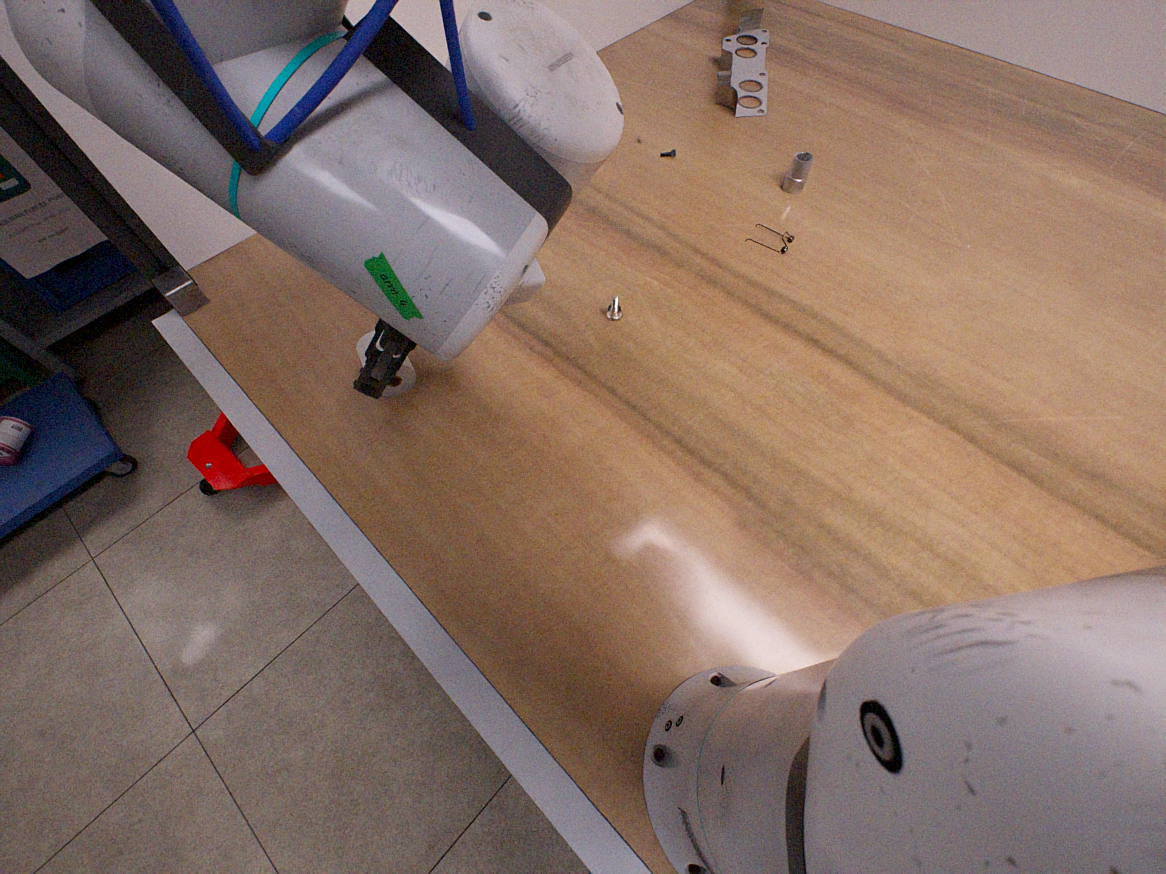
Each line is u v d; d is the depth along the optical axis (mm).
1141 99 806
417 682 1204
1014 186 716
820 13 999
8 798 1105
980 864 58
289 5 182
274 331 613
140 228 574
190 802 1095
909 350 575
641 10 957
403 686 1200
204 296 631
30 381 1544
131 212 560
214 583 1334
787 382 557
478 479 507
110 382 1679
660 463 511
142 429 1582
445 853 1042
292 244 230
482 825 1064
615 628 434
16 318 1574
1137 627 56
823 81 870
